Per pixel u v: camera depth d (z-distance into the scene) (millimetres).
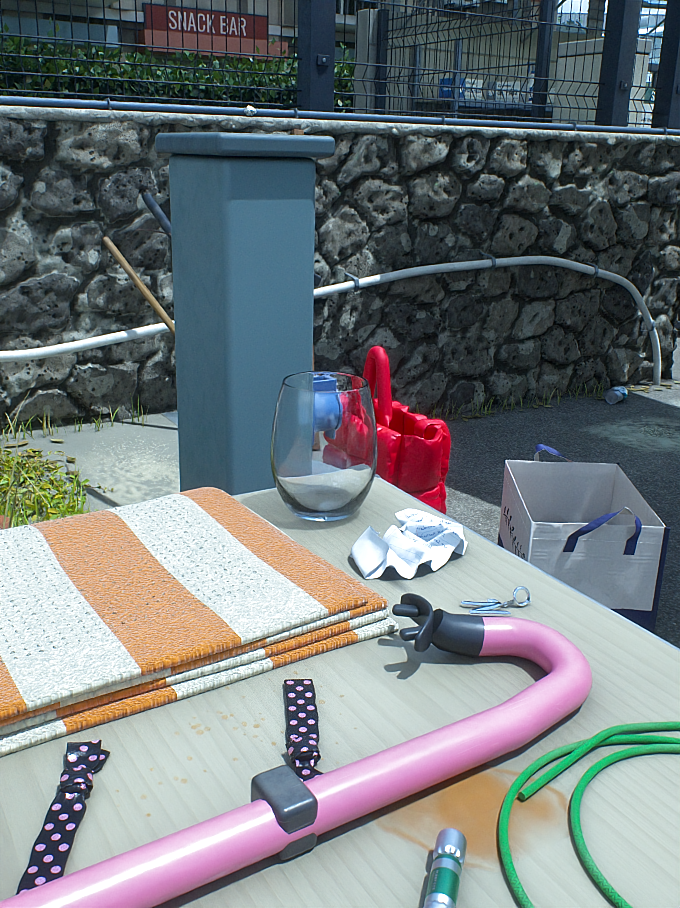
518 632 528
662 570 1874
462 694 500
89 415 2825
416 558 645
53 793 416
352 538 697
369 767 402
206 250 884
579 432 3362
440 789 425
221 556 614
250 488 935
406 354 3398
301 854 384
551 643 513
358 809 392
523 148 3373
